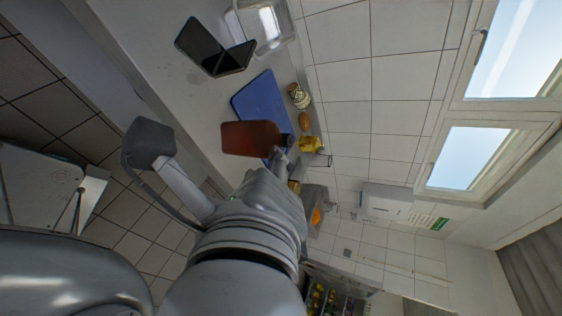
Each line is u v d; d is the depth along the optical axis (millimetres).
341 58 662
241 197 103
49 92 574
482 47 434
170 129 99
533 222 780
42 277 149
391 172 1007
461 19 415
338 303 3772
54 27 468
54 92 587
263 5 525
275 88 632
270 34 581
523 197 712
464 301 985
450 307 992
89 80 579
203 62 363
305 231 105
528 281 830
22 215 439
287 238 93
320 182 1420
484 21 417
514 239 938
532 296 787
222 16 395
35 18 426
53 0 452
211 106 410
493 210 858
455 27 434
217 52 391
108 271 210
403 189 1025
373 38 560
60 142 622
